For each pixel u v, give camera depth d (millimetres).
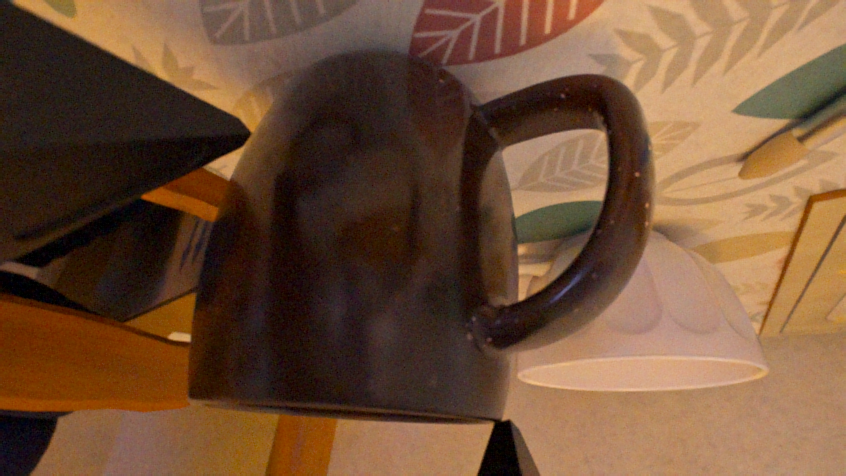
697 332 161
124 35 119
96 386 204
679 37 114
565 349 179
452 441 595
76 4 111
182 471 909
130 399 215
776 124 143
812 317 329
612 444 484
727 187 179
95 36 120
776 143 143
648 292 174
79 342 202
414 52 123
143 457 1020
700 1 105
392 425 662
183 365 238
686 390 466
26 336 186
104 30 118
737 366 205
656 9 107
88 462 1072
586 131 151
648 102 137
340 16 113
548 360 185
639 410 483
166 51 124
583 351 172
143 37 120
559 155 164
